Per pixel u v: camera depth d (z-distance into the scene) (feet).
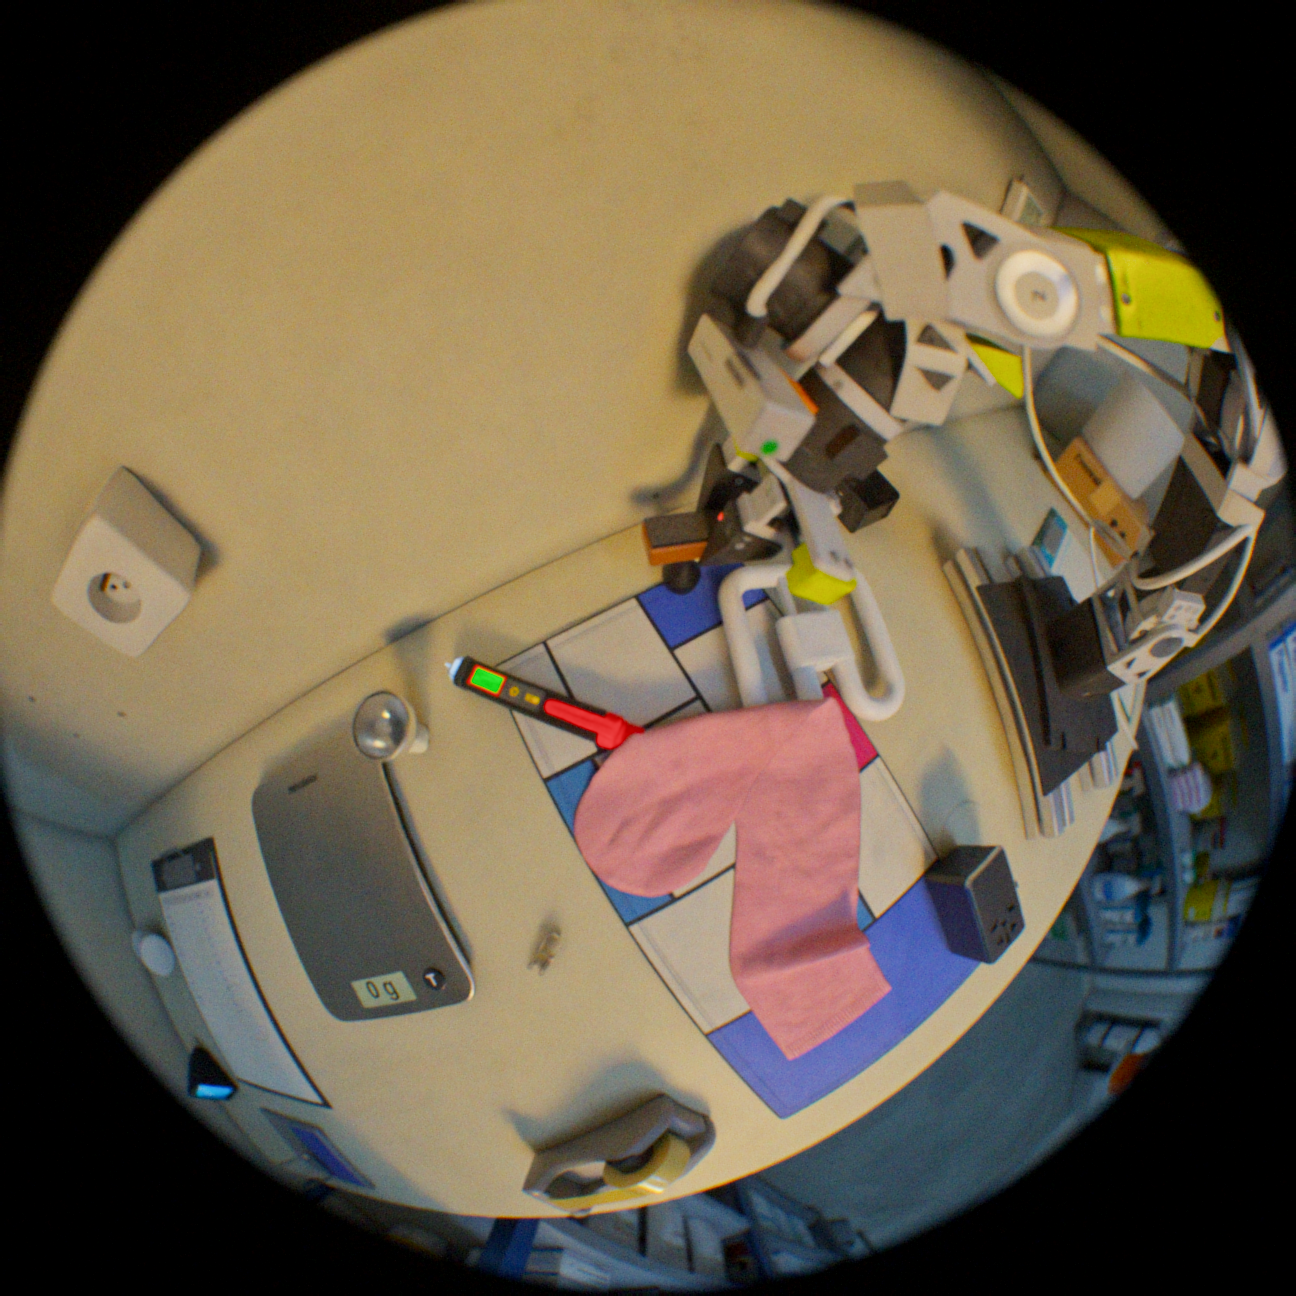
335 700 0.890
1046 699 0.731
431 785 0.816
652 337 0.626
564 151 0.244
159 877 0.480
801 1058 0.517
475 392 0.558
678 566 0.930
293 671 0.801
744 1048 0.546
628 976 0.648
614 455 0.866
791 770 0.833
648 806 0.802
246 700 0.741
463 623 0.997
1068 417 1.605
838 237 0.500
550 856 0.765
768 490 0.639
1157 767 0.944
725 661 0.954
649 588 1.049
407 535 0.730
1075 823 0.711
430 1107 0.391
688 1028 0.586
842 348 0.410
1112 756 0.675
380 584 0.789
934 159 0.247
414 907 0.639
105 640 0.216
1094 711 0.703
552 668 0.939
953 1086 1.508
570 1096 0.478
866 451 0.504
